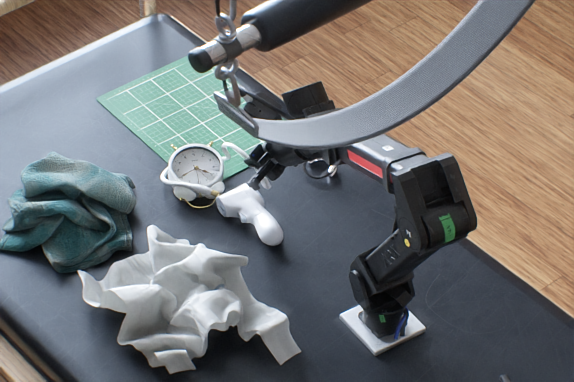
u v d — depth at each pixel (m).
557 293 3.157
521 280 2.353
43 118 2.590
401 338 2.248
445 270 2.360
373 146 2.021
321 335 2.265
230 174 2.498
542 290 3.163
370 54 3.688
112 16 3.776
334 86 3.603
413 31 3.752
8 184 2.478
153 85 2.650
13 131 2.567
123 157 2.526
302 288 2.330
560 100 3.580
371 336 2.250
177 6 3.807
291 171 2.509
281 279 2.342
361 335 2.251
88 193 2.374
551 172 3.409
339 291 2.326
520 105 3.566
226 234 2.407
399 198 1.933
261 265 2.362
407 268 2.096
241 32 1.496
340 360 2.232
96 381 2.199
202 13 3.789
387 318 2.217
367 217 2.437
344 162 2.098
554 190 3.369
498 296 2.324
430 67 1.812
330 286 2.333
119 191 2.403
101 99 2.623
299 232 2.412
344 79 3.622
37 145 2.544
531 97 3.586
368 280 2.165
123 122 2.582
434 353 2.244
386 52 3.694
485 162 3.429
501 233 3.275
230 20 1.463
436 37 3.737
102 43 2.733
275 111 2.144
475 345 2.256
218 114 2.600
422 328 2.262
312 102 2.172
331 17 1.539
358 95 3.582
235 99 1.548
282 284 2.335
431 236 1.928
